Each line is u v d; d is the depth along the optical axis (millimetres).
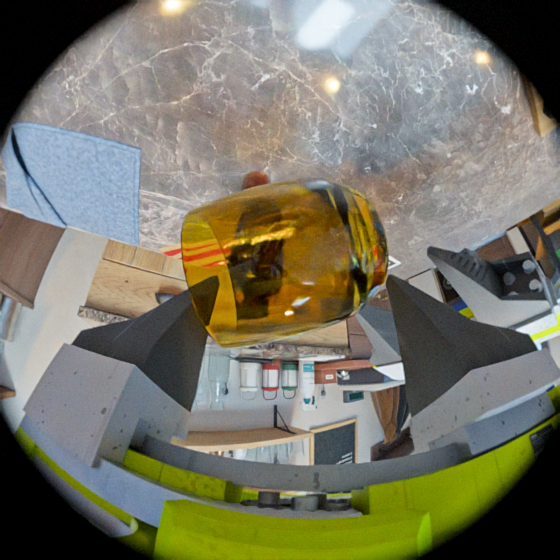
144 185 292
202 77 161
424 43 108
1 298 353
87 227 362
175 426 54
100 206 313
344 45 131
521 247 1101
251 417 912
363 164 270
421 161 250
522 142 164
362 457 1136
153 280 540
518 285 68
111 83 138
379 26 106
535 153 167
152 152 240
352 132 226
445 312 59
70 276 675
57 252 659
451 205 319
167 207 344
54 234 616
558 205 592
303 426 1033
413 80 150
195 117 205
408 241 433
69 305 637
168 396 54
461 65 114
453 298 152
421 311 62
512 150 183
